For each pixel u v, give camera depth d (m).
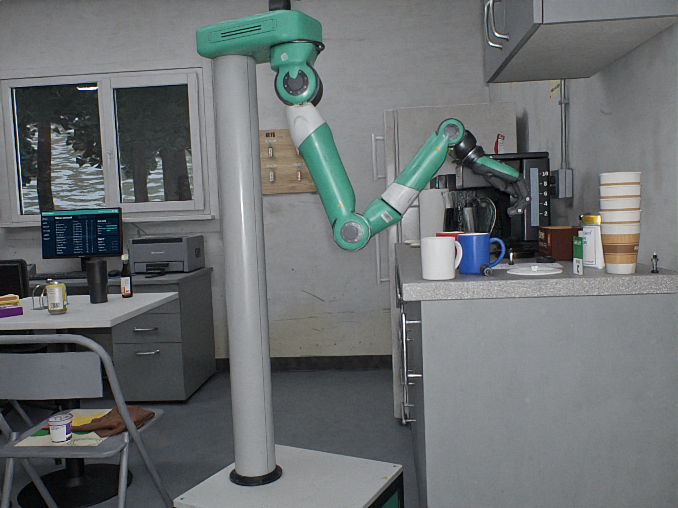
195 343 3.800
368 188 4.103
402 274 1.584
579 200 2.200
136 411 1.968
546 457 1.403
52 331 3.532
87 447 1.729
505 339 1.391
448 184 2.442
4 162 4.275
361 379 3.973
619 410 1.382
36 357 1.622
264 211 4.170
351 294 4.165
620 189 1.386
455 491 1.426
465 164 1.658
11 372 1.636
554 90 2.466
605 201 1.410
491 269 1.615
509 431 1.405
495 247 2.067
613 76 1.833
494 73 1.851
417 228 3.015
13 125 4.286
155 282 3.517
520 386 1.396
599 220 1.531
